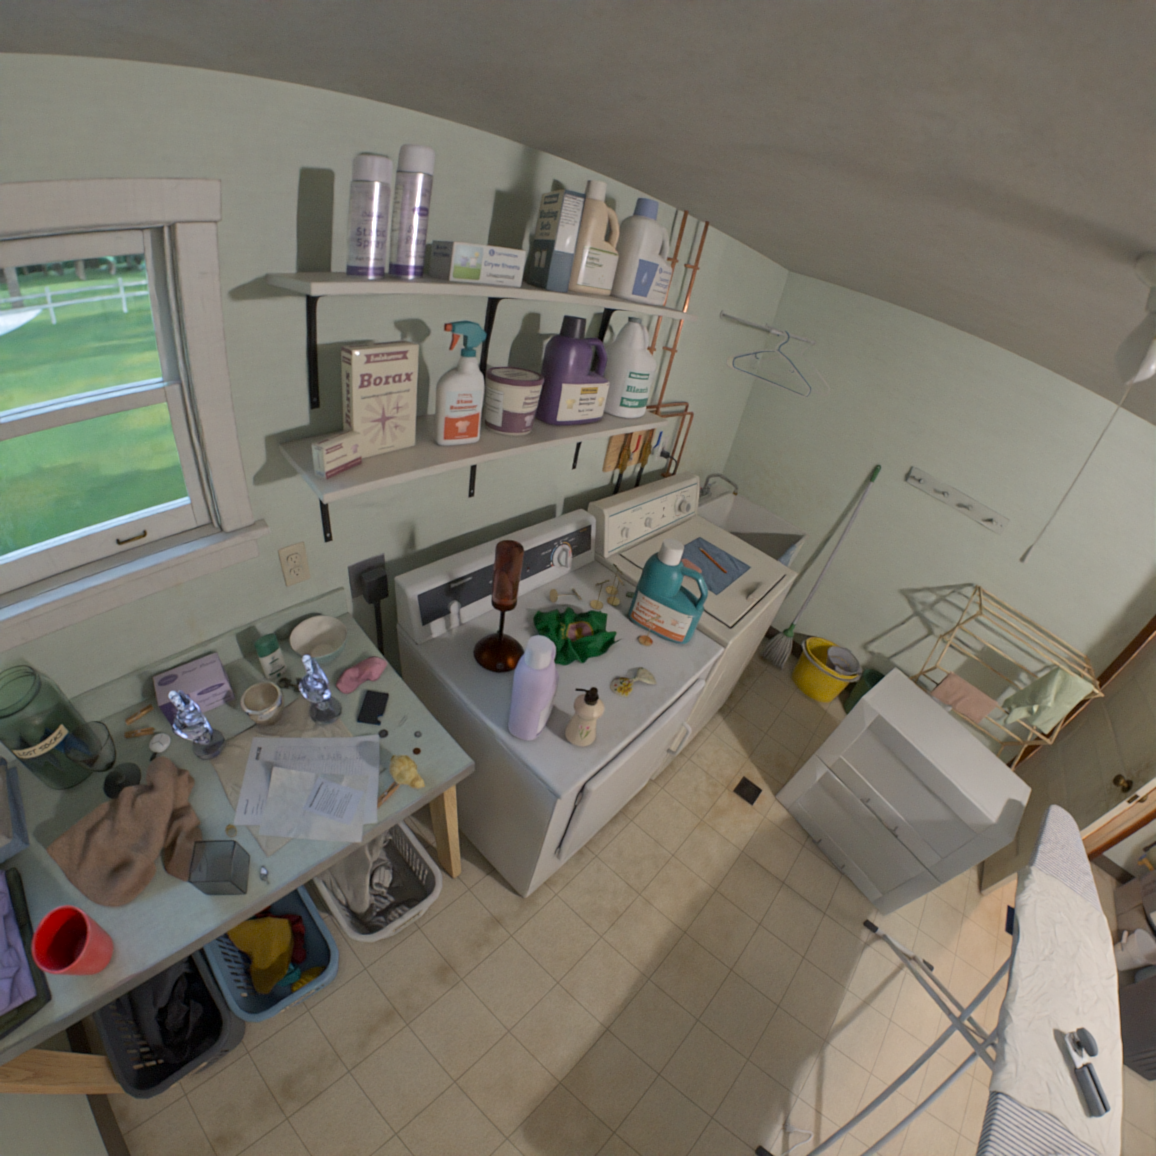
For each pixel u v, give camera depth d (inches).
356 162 21.00
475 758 47.46
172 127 16.33
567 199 31.50
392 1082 36.29
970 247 25.46
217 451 29.71
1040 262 21.18
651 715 46.32
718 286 68.59
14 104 9.82
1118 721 56.60
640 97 19.63
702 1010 49.24
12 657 22.52
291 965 41.21
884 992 51.67
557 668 48.97
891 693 64.60
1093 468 58.34
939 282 40.56
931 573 85.69
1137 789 43.97
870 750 62.78
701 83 16.38
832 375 86.18
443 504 52.58
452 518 54.85
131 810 23.86
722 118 20.02
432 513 52.01
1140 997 40.66
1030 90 8.13
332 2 11.15
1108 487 57.34
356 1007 42.02
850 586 99.38
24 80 9.50
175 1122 25.23
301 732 35.91
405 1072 37.56
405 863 58.88
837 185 25.02
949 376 70.98
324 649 43.48
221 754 31.88
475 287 28.86
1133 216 10.90
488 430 43.31
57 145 12.53
